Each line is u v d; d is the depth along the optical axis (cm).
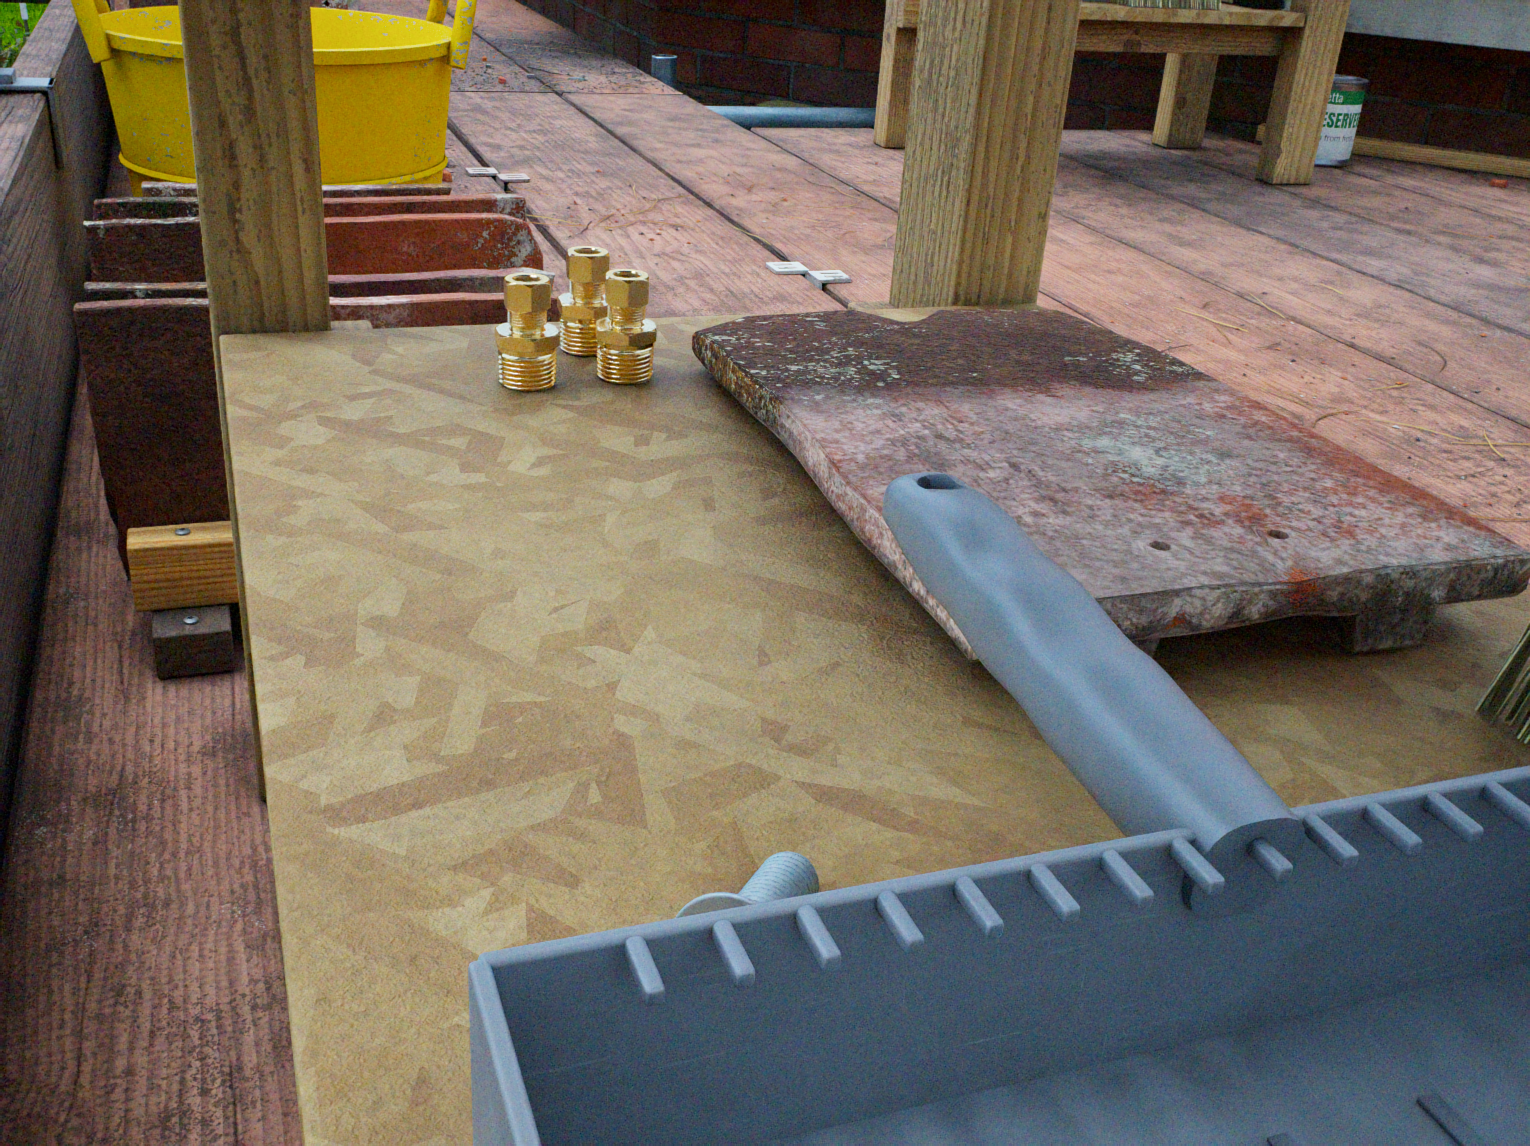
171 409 75.5
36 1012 54.6
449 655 36.1
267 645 36.0
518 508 44.2
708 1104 22.0
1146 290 160.0
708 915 20.6
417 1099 23.5
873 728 34.4
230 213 55.6
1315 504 41.3
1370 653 39.4
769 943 21.0
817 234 173.5
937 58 67.0
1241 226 194.3
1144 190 210.6
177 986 56.2
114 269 84.9
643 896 28.4
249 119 54.4
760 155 215.8
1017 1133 23.3
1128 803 24.5
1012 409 47.0
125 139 121.1
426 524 42.8
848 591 40.7
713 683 35.8
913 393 48.0
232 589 77.9
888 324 56.6
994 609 28.4
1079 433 45.2
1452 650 39.9
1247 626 40.3
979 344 54.2
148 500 77.2
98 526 91.5
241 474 45.2
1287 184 221.8
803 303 146.7
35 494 89.1
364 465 46.4
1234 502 40.9
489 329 59.9
